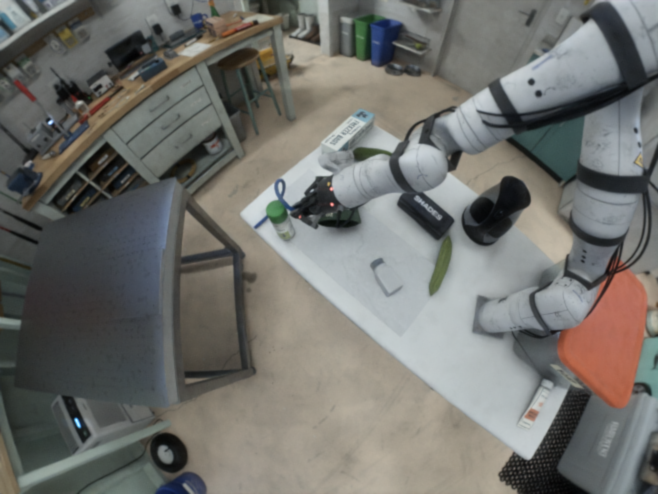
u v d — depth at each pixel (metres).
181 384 0.565
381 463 1.008
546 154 1.558
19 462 0.303
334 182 0.430
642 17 0.073
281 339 1.284
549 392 0.468
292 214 0.562
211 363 1.224
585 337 0.356
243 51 1.354
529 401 0.496
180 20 1.053
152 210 0.691
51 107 0.781
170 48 0.995
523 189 0.494
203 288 1.391
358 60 2.323
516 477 0.887
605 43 0.103
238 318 1.217
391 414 1.118
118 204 0.710
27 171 0.607
